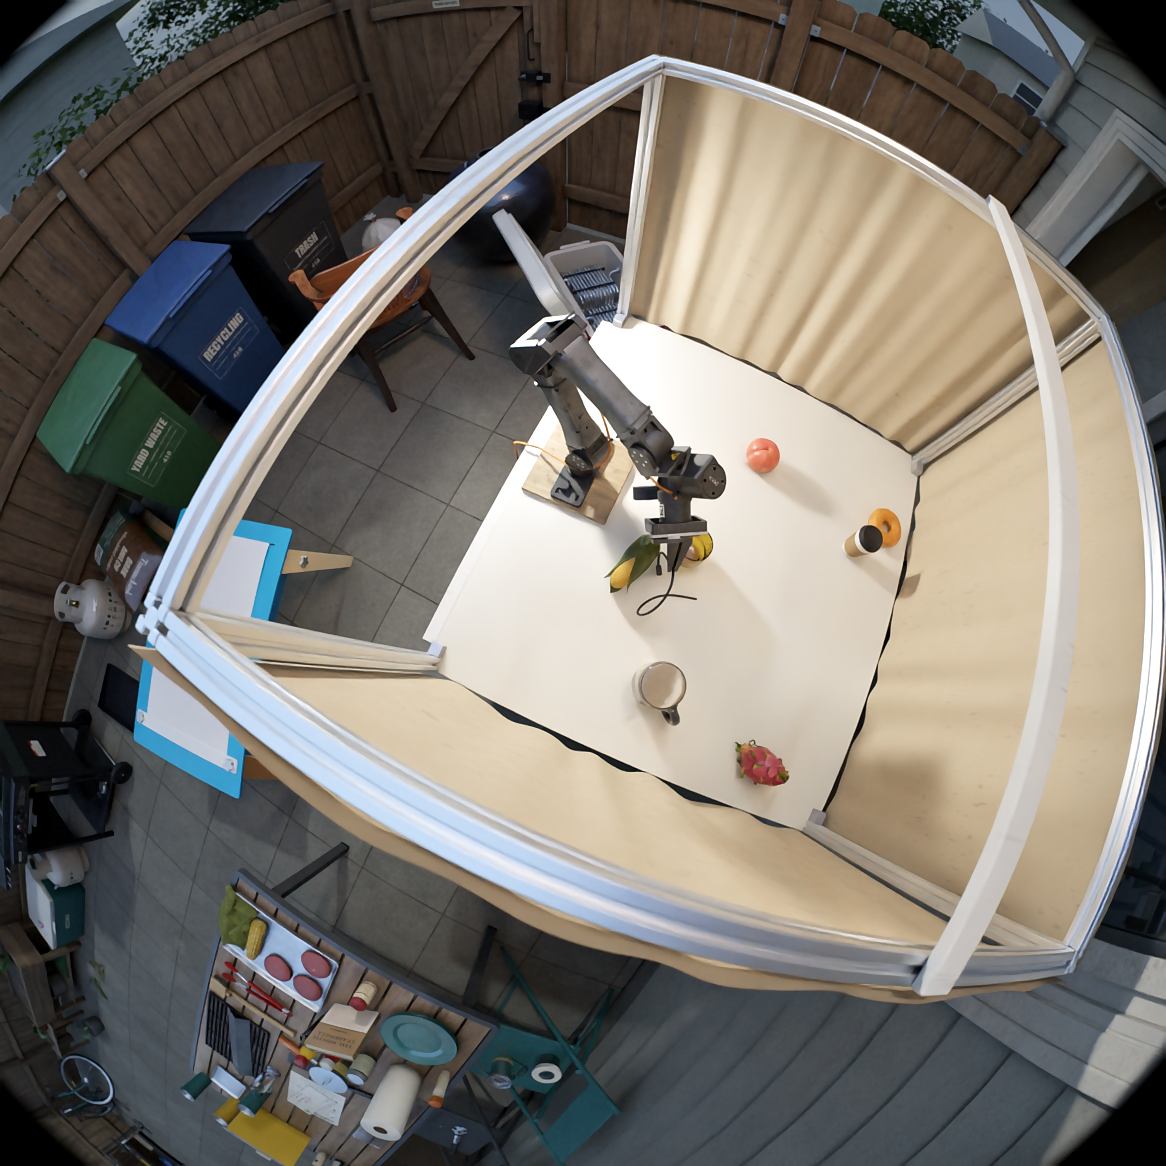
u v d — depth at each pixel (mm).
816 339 929
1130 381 319
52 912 1058
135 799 1618
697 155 631
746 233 762
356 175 2094
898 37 530
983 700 576
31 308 786
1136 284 538
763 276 843
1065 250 689
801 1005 689
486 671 956
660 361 1122
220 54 707
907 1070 327
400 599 1868
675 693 848
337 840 1642
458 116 1718
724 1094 622
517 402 2065
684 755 919
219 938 899
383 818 217
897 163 422
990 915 177
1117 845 191
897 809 670
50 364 1035
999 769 474
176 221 1248
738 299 943
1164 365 784
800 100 410
